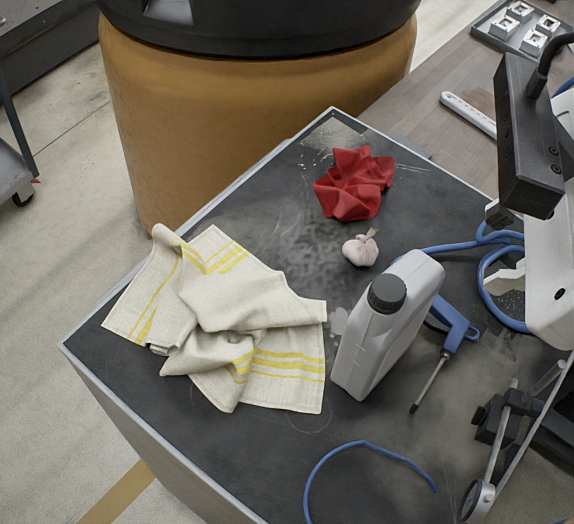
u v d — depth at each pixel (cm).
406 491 73.5
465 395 81.8
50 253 212.2
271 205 100.4
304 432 78.1
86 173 235.8
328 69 132.3
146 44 130.2
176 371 80.1
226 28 116.1
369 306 62.2
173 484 125.0
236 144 145.7
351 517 71.3
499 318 87.4
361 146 109.6
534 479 169.2
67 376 184.4
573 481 168.2
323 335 86.7
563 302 29.2
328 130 111.7
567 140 31.6
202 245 94.8
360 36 126.2
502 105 32.5
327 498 72.8
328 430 78.3
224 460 75.3
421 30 308.9
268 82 130.9
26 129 251.2
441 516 71.4
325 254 95.0
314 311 87.5
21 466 165.0
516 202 28.6
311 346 85.3
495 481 74.1
